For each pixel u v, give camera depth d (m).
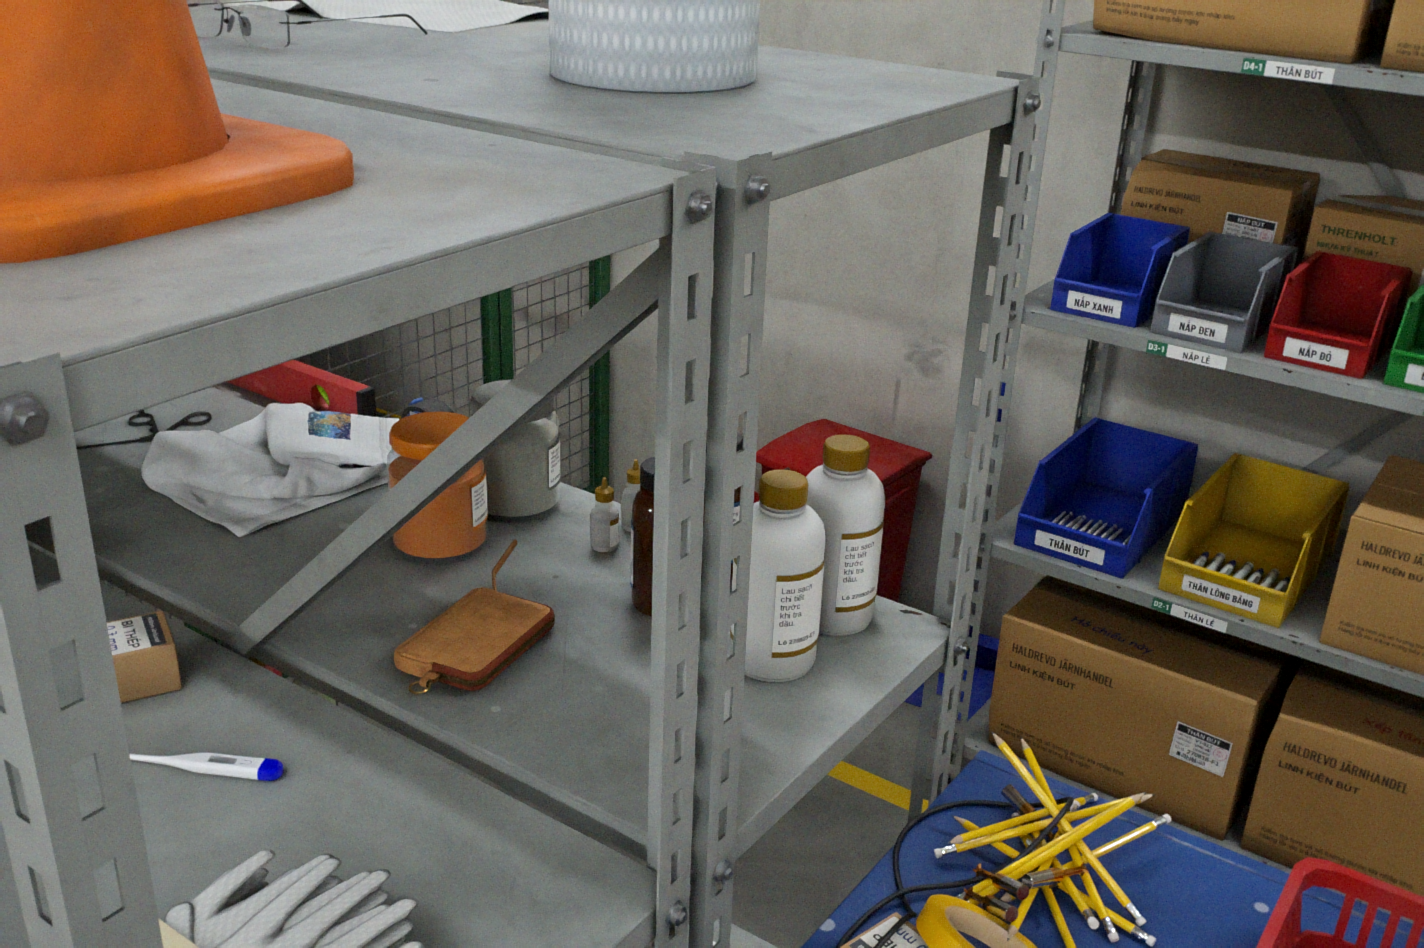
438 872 0.965
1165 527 2.638
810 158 0.841
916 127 0.945
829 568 1.236
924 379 3.165
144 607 1.269
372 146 0.788
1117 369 2.889
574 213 0.674
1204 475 2.856
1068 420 2.992
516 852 0.987
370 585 1.320
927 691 1.345
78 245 0.582
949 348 3.101
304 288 0.551
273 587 1.310
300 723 1.117
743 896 2.543
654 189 0.722
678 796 0.939
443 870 0.967
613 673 1.199
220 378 0.529
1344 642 2.284
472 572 1.350
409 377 4.201
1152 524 2.556
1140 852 1.169
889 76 1.079
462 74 1.018
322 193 0.682
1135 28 2.161
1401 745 2.325
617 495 3.856
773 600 1.158
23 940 0.893
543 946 0.906
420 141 0.805
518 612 1.237
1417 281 2.292
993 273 2.979
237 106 0.880
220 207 0.635
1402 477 2.343
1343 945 1.059
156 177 0.627
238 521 1.414
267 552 1.371
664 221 0.736
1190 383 2.809
